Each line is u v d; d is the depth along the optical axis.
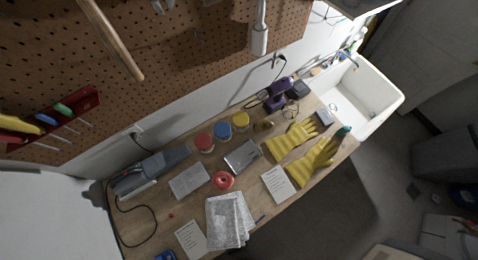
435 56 1.332
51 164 0.481
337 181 1.587
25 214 0.409
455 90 1.429
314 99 0.961
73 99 0.379
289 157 0.814
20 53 0.260
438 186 1.500
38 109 0.343
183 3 0.374
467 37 1.135
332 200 1.509
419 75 1.515
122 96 0.472
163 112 0.670
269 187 0.750
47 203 0.467
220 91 0.783
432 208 1.409
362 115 1.310
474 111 1.389
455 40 1.181
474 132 1.129
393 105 1.042
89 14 0.241
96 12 0.245
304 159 0.800
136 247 0.635
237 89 0.852
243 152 0.828
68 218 0.503
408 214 1.398
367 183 1.562
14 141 0.324
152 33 0.388
